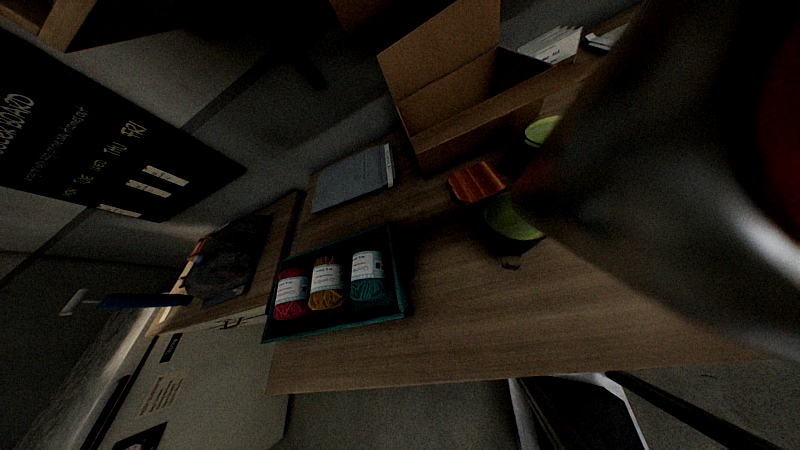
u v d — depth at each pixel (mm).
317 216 535
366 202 471
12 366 737
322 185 555
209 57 383
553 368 193
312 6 279
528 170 66
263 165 646
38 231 733
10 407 710
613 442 482
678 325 174
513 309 233
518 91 251
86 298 930
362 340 295
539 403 361
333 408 1012
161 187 636
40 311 821
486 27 338
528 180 61
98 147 486
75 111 411
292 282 345
